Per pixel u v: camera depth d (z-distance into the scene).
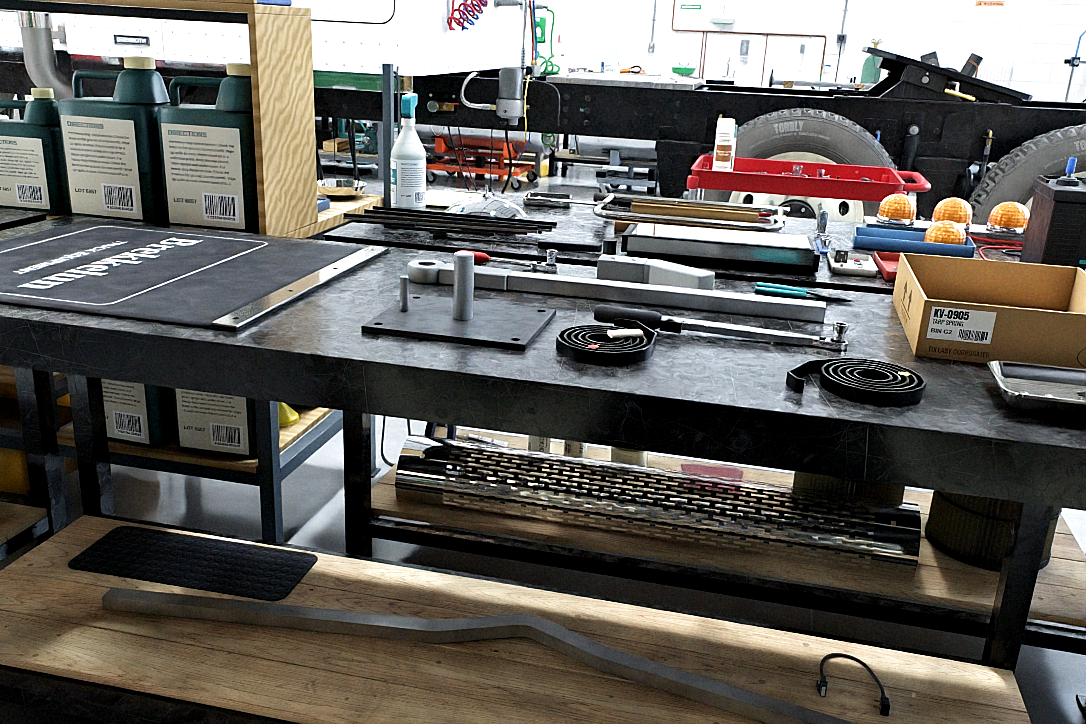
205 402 2.468
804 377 1.405
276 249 2.004
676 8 11.889
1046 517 1.866
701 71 12.045
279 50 2.197
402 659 1.911
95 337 1.488
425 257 2.022
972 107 4.952
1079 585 2.299
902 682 1.916
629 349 1.432
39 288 1.646
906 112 5.017
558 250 2.145
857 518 2.305
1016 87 11.318
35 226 2.127
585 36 12.233
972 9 11.178
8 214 2.233
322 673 1.860
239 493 2.982
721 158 3.671
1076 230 1.880
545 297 1.762
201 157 2.239
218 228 2.287
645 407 1.317
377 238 2.178
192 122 2.217
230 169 2.234
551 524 2.457
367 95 5.657
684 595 2.549
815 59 11.708
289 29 2.230
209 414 2.477
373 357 1.404
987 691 1.904
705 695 1.816
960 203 2.436
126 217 2.332
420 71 4.824
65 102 2.282
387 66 2.756
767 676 1.913
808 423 1.272
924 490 3.221
